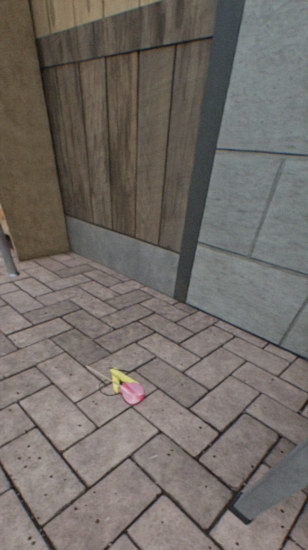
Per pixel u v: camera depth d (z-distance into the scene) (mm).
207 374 667
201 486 447
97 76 745
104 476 454
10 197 1017
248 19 478
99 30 674
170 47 586
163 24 571
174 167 722
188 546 378
